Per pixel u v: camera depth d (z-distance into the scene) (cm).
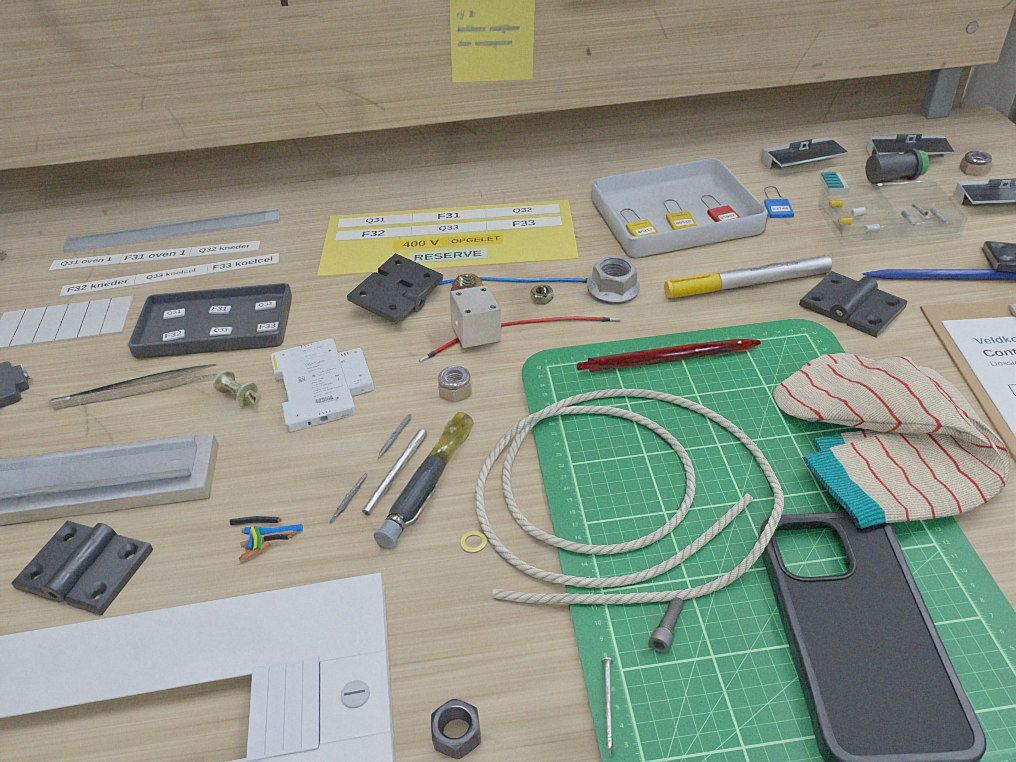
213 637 47.9
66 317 73.0
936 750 40.8
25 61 75.0
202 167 92.1
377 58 78.7
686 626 47.8
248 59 77.3
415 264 72.9
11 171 89.7
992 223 76.3
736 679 45.3
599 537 52.6
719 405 60.6
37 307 74.6
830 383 59.0
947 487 52.0
